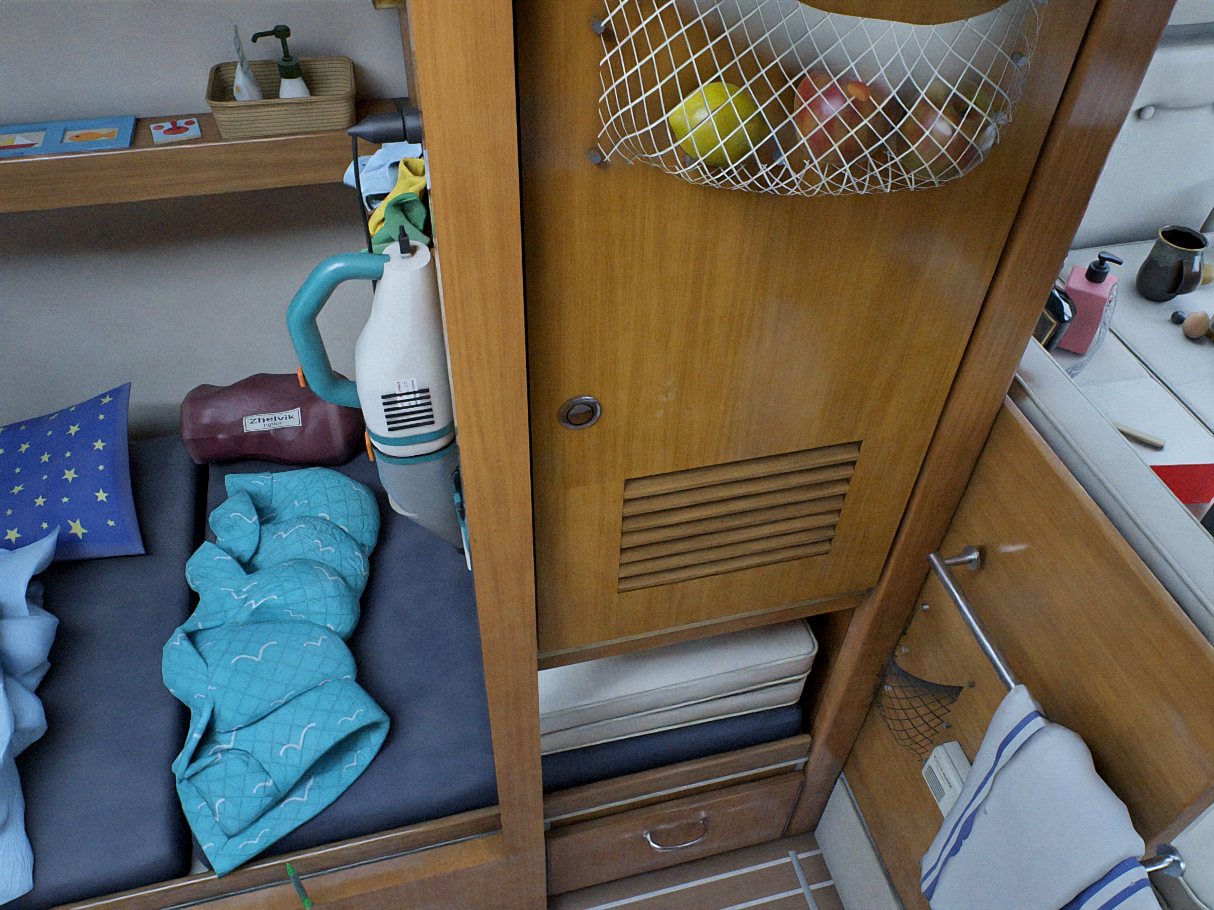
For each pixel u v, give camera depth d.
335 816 1.378
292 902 1.383
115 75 1.417
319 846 1.382
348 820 1.381
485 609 0.992
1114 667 0.922
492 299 0.722
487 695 1.108
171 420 2.022
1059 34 0.724
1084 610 0.952
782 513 1.060
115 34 1.378
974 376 0.980
